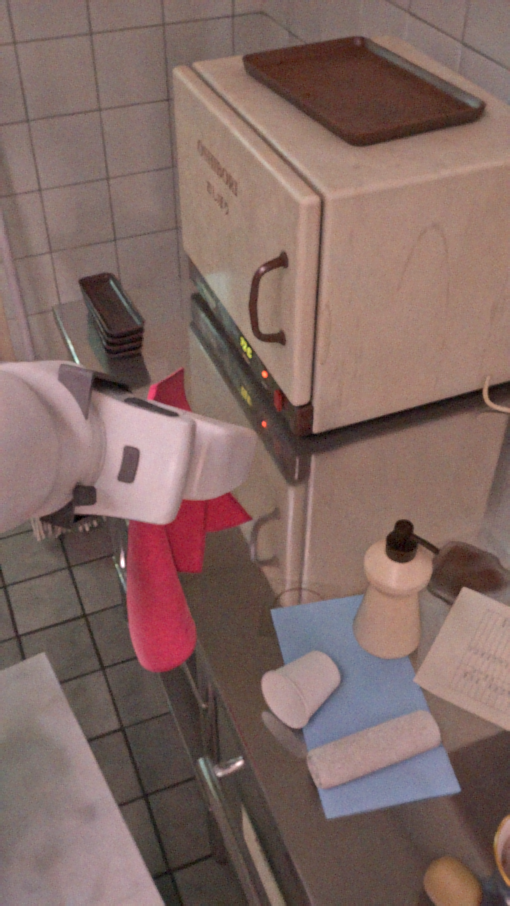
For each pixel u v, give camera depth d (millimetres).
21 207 1941
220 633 962
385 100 1132
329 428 1181
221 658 938
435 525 1081
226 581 1016
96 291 1385
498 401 1259
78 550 2177
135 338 1310
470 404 1254
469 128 1076
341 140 1049
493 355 1215
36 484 430
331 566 1032
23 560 2152
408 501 1111
